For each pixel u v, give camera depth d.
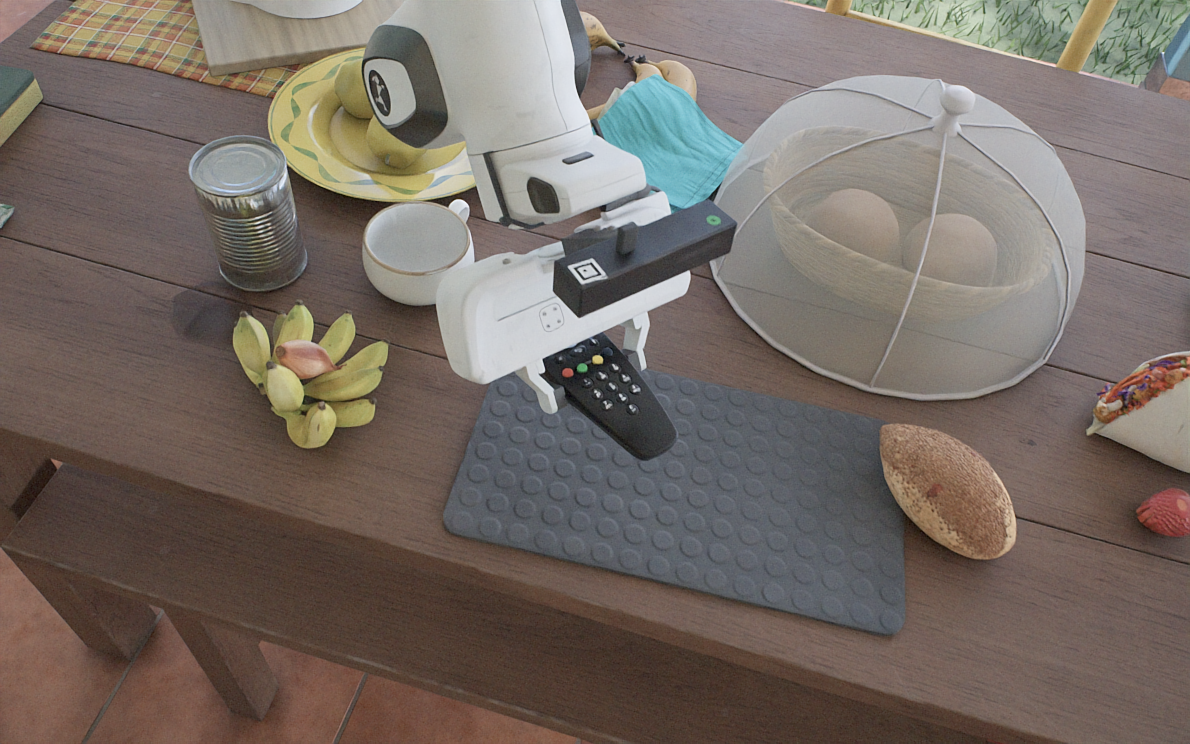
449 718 1.333
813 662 0.654
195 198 0.885
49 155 0.903
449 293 0.618
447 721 1.330
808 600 0.680
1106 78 2.603
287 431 0.731
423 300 0.796
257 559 0.980
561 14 0.596
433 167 0.937
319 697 1.334
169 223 0.861
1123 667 0.674
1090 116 1.124
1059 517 0.752
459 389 0.773
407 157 0.904
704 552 0.695
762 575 0.688
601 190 0.569
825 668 0.652
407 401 0.760
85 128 0.932
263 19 1.052
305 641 0.930
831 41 1.171
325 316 0.809
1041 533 0.740
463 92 0.593
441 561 0.680
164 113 0.958
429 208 0.833
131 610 1.302
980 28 2.730
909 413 0.805
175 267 0.828
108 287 0.805
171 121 0.951
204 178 0.744
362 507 0.696
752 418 0.780
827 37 1.176
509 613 0.968
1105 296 0.923
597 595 0.669
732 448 0.758
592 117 0.989
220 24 1.038
